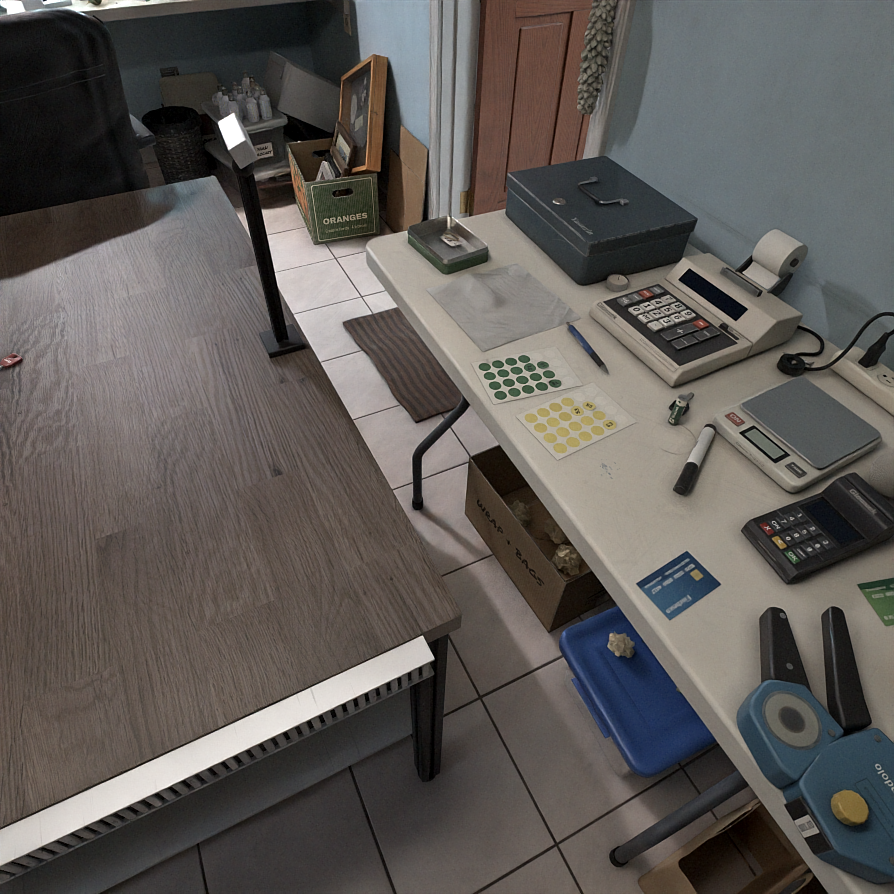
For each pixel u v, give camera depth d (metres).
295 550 0.718
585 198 1.138
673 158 1.225
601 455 0.822
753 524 0.719
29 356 0.947
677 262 1.160
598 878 1.105
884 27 0.817
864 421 0.839
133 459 0.808
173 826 0.951
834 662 0.601
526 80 2.086
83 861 0.916
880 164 0.879
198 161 2.794
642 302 1.007
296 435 0.843
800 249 0.963
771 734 0.546
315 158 2.731
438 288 1.082
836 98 0.905
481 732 1.276
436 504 1.677
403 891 1.087
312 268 2.470
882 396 0.886
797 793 0.522
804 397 0.870
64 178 1.451
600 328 1.013
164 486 0.778
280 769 1.011
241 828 1.149
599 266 1.076
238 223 1.240
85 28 1.258
